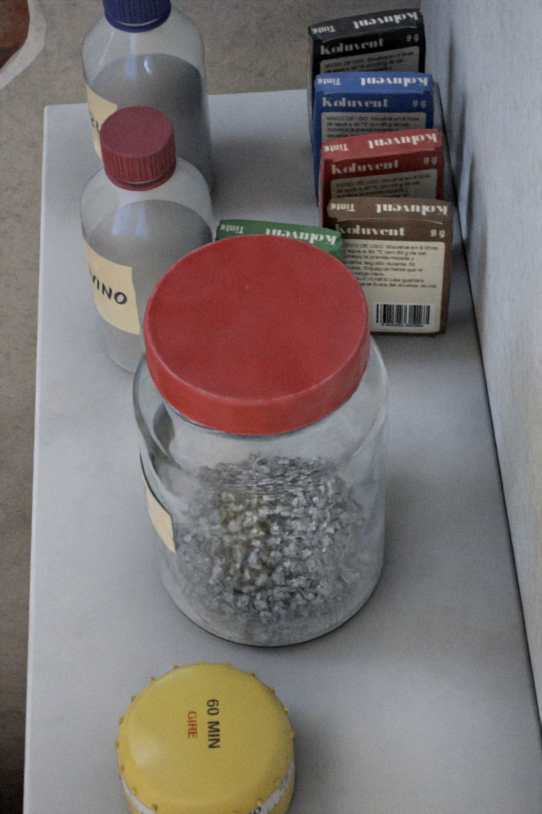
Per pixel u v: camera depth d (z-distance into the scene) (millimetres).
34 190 1148
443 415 839
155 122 768
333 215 807
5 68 1073
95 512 813
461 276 889
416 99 855
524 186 697
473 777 730
